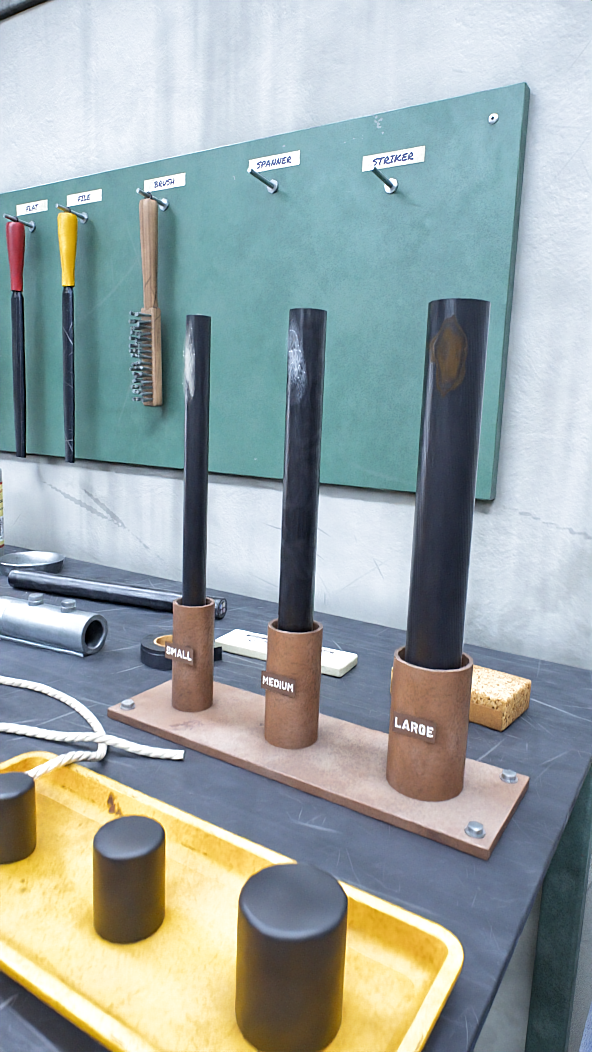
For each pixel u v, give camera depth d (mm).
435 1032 290
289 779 475
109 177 985
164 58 934
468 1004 305
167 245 942
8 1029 284
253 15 853
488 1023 839
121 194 976
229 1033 283
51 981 282
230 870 376
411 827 428
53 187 1048
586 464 707
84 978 307
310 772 480
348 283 805
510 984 818
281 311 858
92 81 1008
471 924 353
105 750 504
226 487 961
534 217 707
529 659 748
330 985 273
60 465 1142
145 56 951
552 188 694
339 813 446
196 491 546
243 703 589
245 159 860
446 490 425
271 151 839
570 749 546
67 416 1039
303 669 504
